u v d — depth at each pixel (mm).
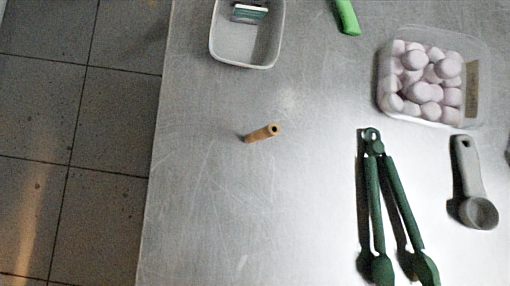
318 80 661
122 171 1463
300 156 630
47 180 1460
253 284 585
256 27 684
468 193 595
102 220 1421
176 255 597
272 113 648
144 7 1627
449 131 636
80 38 1597
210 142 638
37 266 1387
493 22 682
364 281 584
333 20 687
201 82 663
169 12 1619
